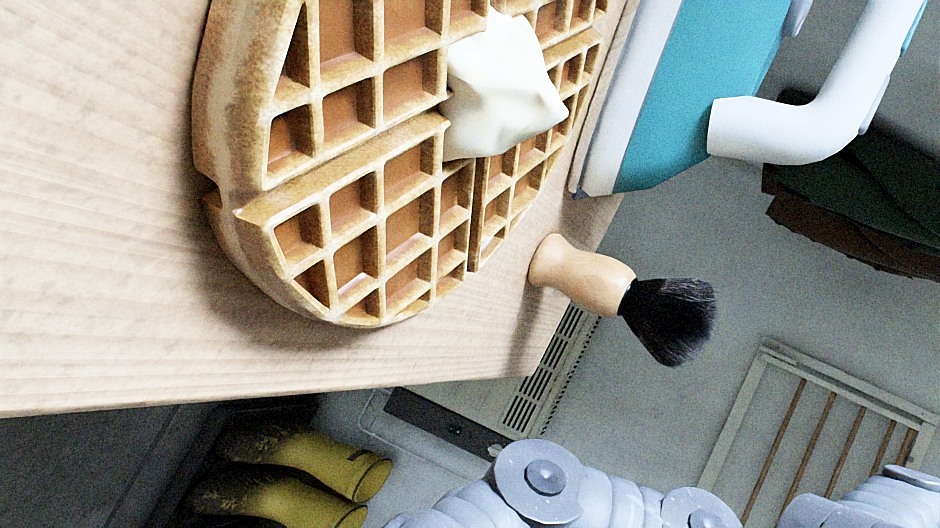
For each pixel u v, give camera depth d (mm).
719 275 1933
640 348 1895
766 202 1972
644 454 1846
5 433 1084
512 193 274
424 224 225
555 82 269
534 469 91
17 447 1113
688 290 372
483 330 357
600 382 1878
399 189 203
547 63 257
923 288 1934
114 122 129
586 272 377
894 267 1680
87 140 126
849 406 1875
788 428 1863
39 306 131
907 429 1866
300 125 155
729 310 1917
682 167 377
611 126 363
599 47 296
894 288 1933
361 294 203
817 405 1874
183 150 146
